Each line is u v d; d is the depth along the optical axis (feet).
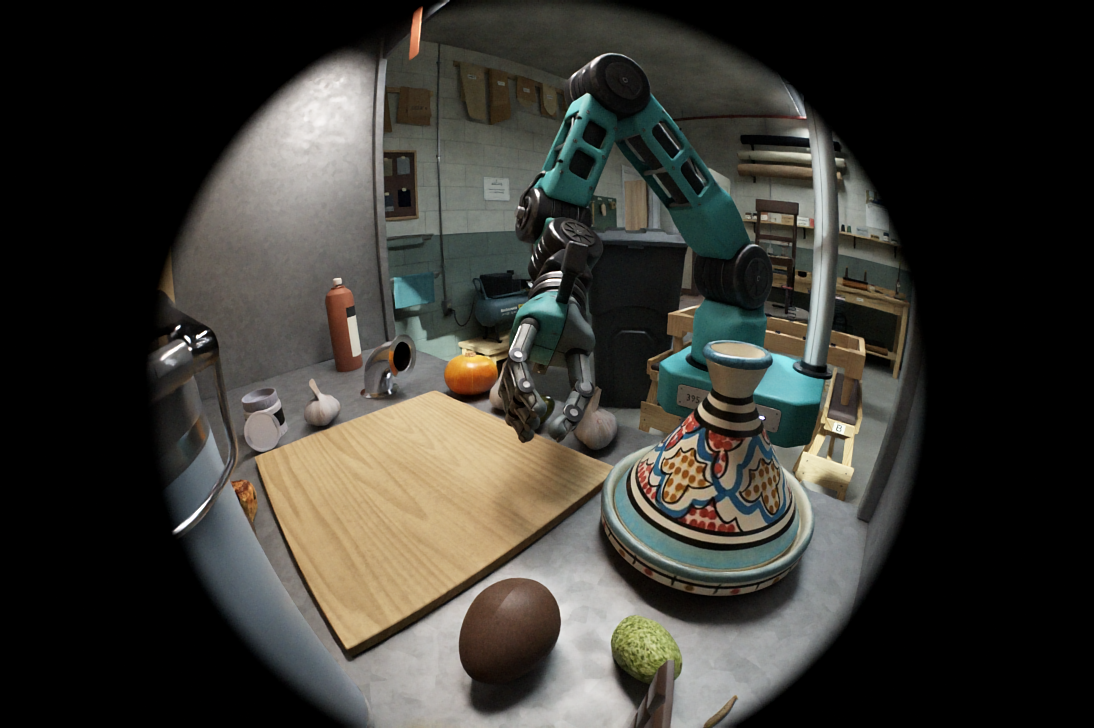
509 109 9.682
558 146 1.536
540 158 11.198
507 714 0.575
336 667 0.473
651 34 6.997
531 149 10.851
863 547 0.830
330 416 1.778
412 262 9.273
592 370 11.222
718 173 12.841
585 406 1.075
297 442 1.559
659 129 1.529
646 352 7.964
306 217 2.480
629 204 17.476
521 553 1.034
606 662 0.689
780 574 0.741
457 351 10.965
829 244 1.723
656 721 0.274
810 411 1.682
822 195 1.645
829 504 1.062
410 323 9.691
